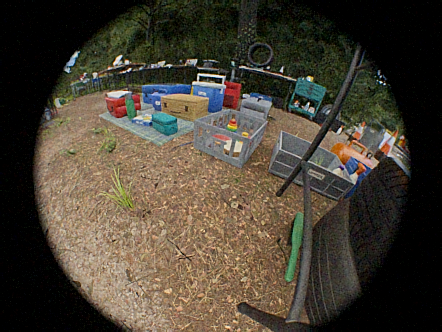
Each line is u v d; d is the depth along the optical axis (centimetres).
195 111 109.3
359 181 52.9
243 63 319.7
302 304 10.5
